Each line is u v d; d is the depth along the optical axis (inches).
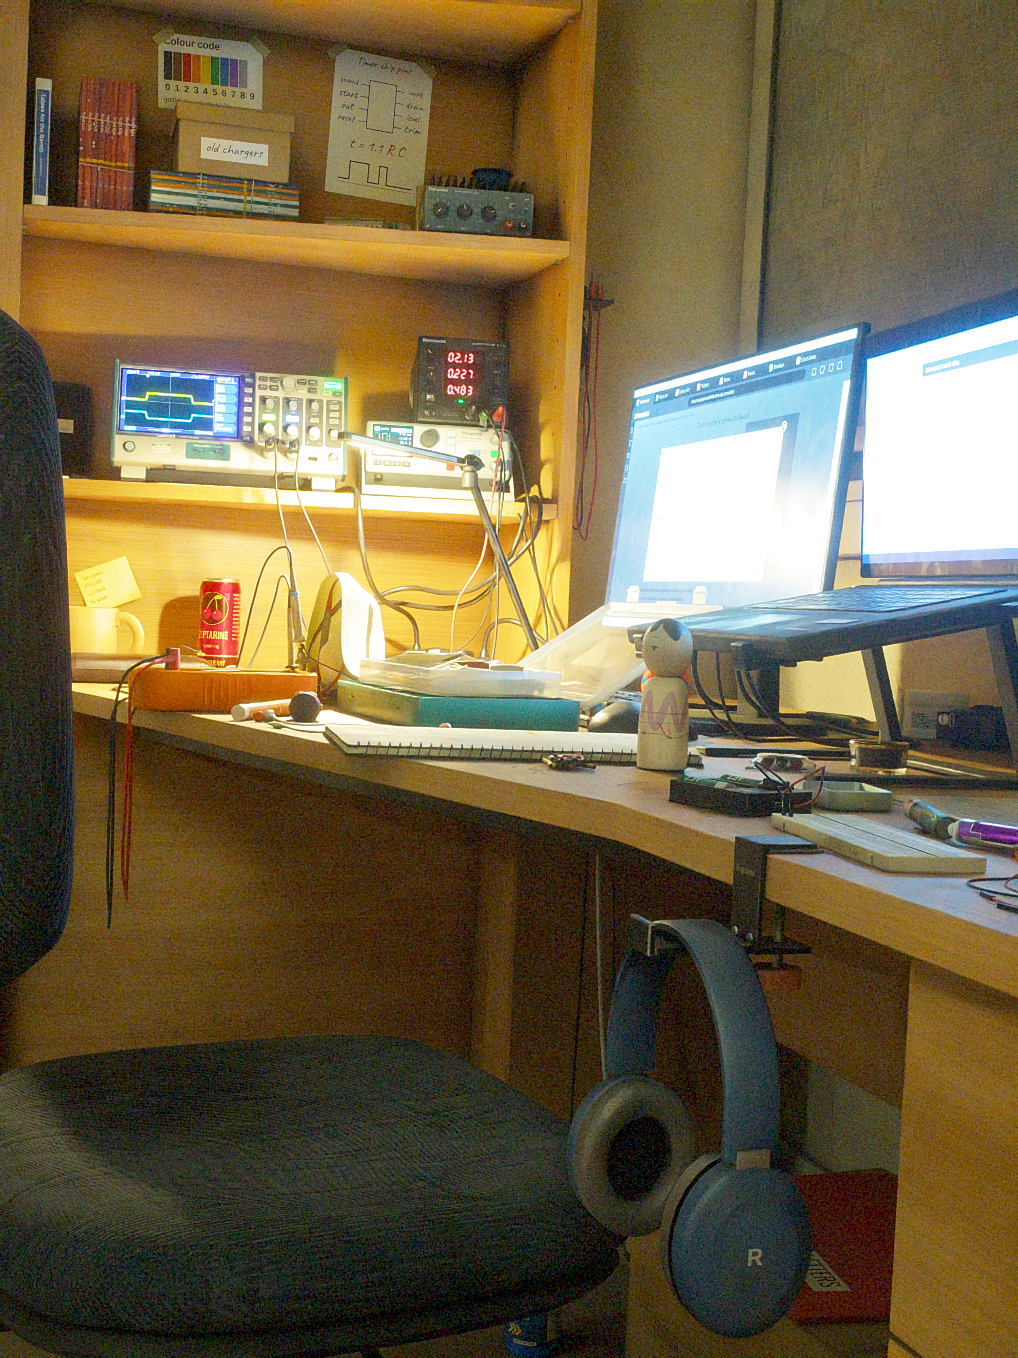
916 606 49.26
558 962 89.36
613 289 101.91
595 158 101.04
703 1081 92.59
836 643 46.88
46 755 35.36
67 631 35.81
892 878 31.97
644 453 81.24
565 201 89.47
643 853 47.47
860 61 91.82
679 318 103.44
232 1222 38.59
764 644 47.94
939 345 56.51
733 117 103.84
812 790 44.14
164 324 92.55
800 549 64.80
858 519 89.39
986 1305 28.19
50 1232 38.68
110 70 90.84
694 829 38.06
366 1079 51.51
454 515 90.49
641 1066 37.84
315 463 88.61
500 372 89.94
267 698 68.98
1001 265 78.51
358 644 75.68
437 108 96.88
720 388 73.82
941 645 84.95
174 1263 37.32
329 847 97.32
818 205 95.77
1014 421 51.95
